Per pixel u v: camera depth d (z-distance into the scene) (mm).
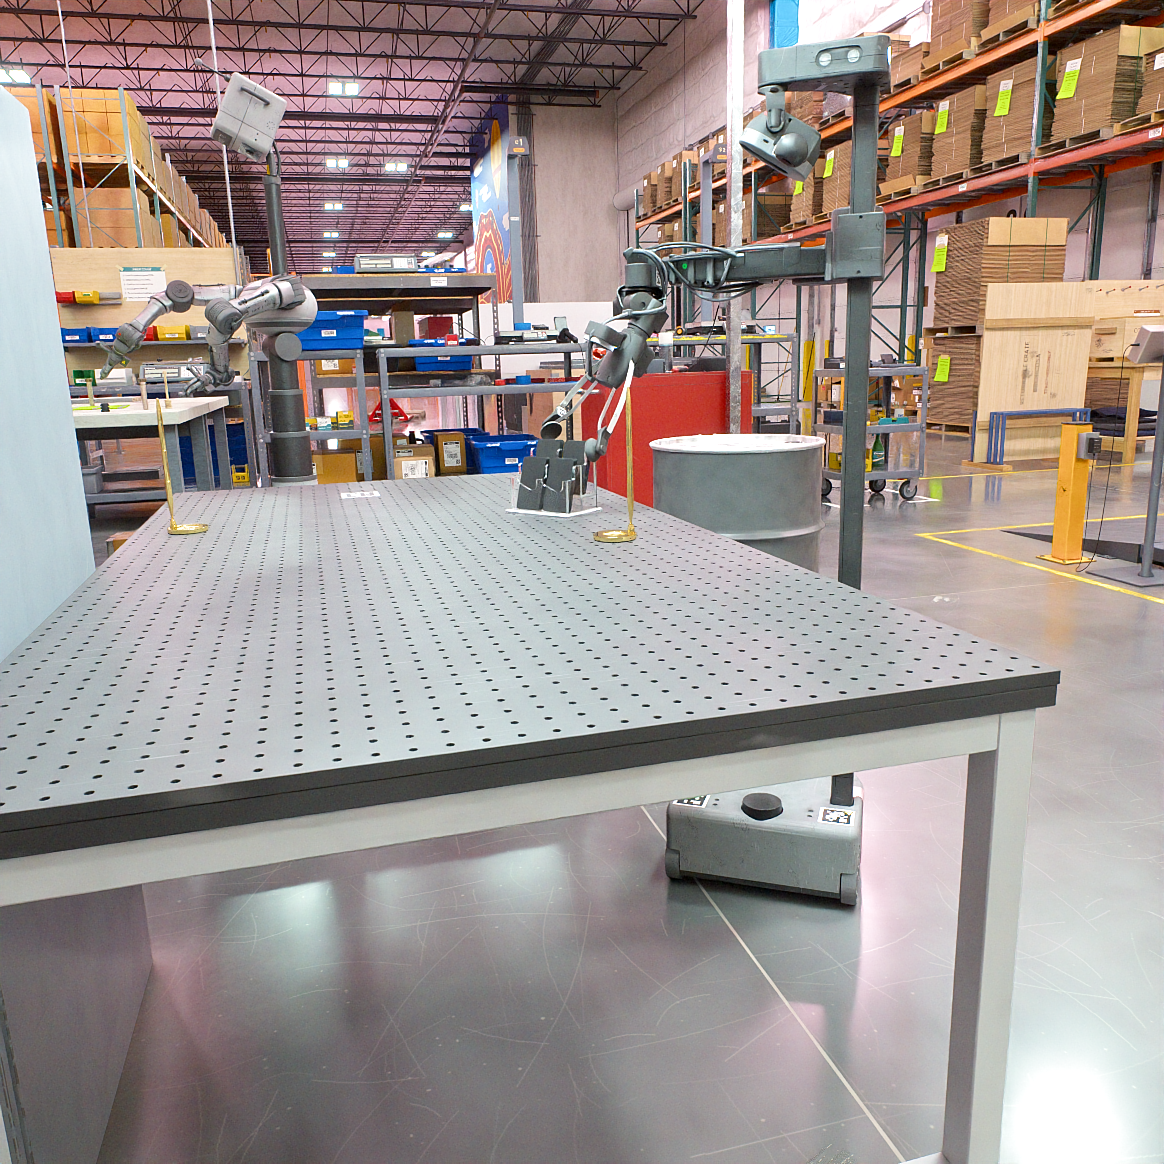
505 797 672
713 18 23007
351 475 5567
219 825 611
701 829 1732
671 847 1760
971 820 822
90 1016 1225
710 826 1725
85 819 587
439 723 695
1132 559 4312
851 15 17308
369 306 6965
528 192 30700
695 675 782
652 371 4098
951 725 764
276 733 685
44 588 1191
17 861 592
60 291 6267
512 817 676
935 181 13224
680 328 6049
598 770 676
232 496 1996
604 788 691
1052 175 12216
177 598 1106
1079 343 7831
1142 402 11974
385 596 1084
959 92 12735
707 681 767
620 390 4036
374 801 636
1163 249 11490
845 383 1574
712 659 822
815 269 1580
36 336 1251
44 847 585
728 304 4026
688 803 1762
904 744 755
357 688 776
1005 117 11887
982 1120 866
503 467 5783
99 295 6317
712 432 4180
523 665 822
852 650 835
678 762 703
